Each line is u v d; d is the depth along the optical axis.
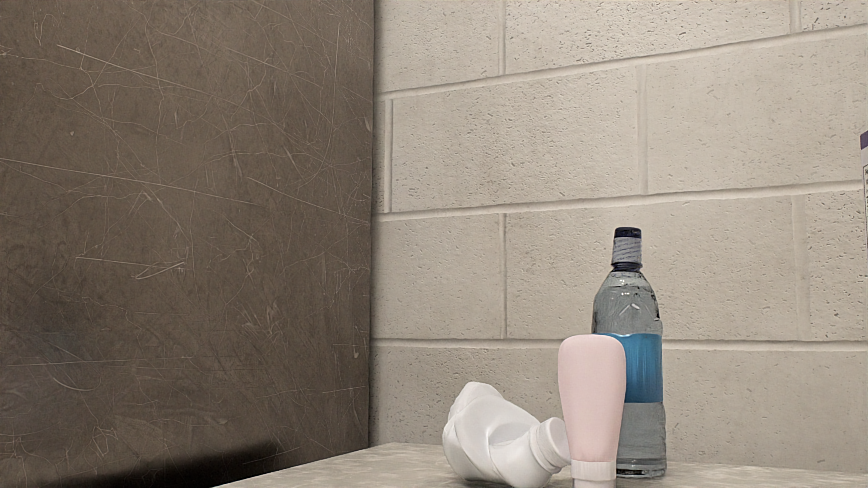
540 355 1.128
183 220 0.834
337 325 1.106
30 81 0.671
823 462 0.966
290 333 1.002
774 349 1.002
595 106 1.133
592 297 1.106
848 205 0.983
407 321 1.222
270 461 0.953
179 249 0.826
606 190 1.113
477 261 1.184
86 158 0.721
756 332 1.012
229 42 0.916
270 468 0.953
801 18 1.029
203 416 0.849
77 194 0.711
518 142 1.176
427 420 1.191
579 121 1.140
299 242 1.029
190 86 0.852
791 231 1.008
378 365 1.236
